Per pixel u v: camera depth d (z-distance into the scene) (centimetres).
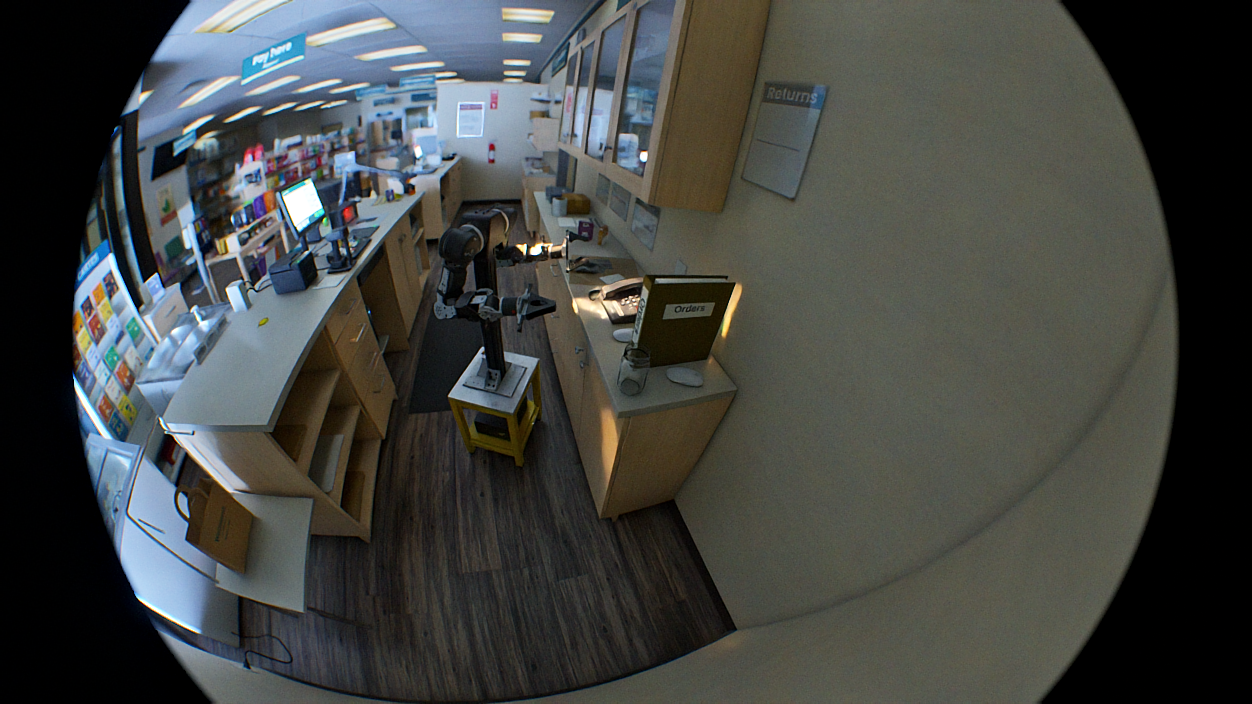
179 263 162.1
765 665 39.8
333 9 96.1
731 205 90.0
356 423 112.2
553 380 209.5
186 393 39.8
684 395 90.5
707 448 114.9
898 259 45.9
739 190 85.5
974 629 9.6
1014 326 25.8
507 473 150.7
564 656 86.1
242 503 52.8
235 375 55.4
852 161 50.5
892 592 36.8
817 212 62.1
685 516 133.9
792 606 69.5
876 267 50.7
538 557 119.7
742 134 79.3
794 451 74.9
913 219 41.3
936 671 8.8
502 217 100.1
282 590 40.6
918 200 39.4
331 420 107.3
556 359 200.1
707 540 116.5
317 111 688.5
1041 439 19.8
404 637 74.1
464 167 459.5
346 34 159.7
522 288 297.9
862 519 53.5
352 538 99.5
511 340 235.0
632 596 111.5
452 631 83.7
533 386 163.4
